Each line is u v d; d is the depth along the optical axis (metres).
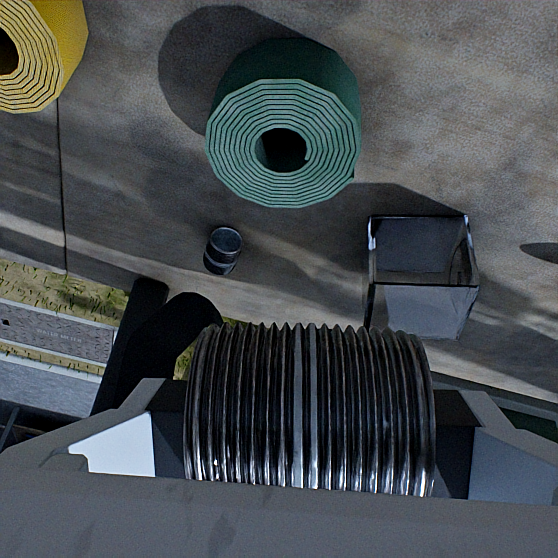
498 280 0.467
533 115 0.330
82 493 0.051
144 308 0.531
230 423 0.076
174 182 0.430
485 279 0.469
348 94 0.305
